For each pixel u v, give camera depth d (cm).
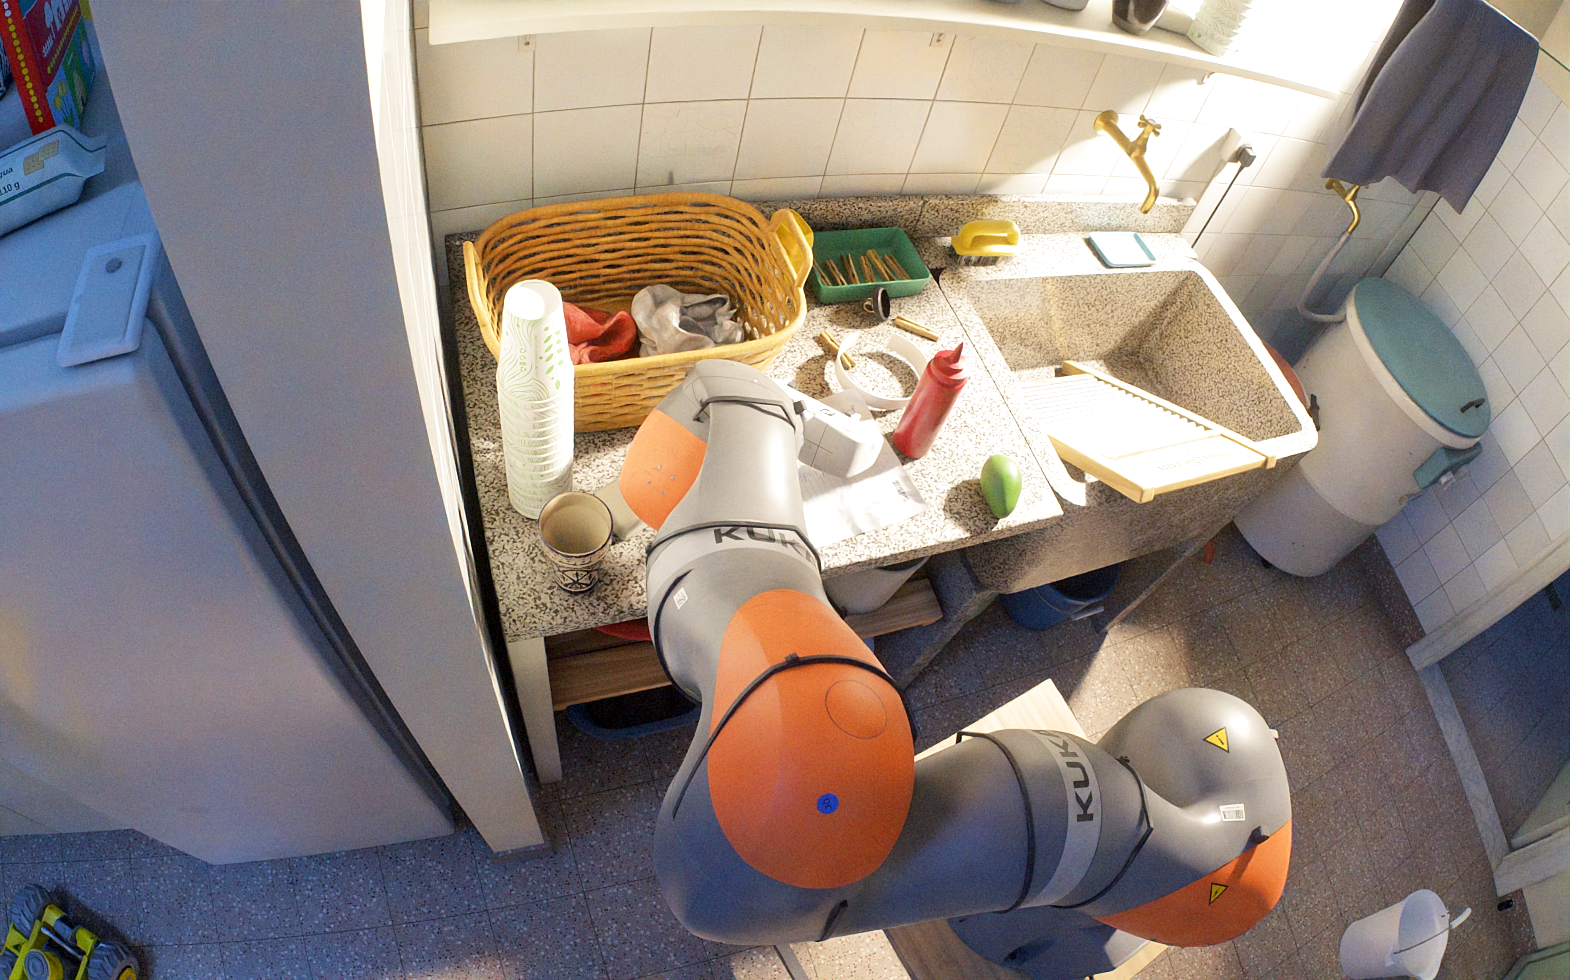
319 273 34.2
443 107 100.7
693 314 121.7
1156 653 208.6
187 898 138.9
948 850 52.0
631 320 116.2
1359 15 121.5
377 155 30.5
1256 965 162.0
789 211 110.2
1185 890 54.3
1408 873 177.7
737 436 71.1
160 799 100.8
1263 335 223.4
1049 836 51.3
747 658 49.7
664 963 152.6
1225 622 217.2
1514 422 174.6
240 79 25.3
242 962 134.7
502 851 151.2
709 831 45.6
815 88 116.2
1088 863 52.5
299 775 104.7
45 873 131.2
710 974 152.6
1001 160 138.3
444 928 148.9
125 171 49.6
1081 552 137.5
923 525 112.5
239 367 36.8
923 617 152.9
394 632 64.0
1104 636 209.3
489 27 74.3
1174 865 54.1
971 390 127.2
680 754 178.0
